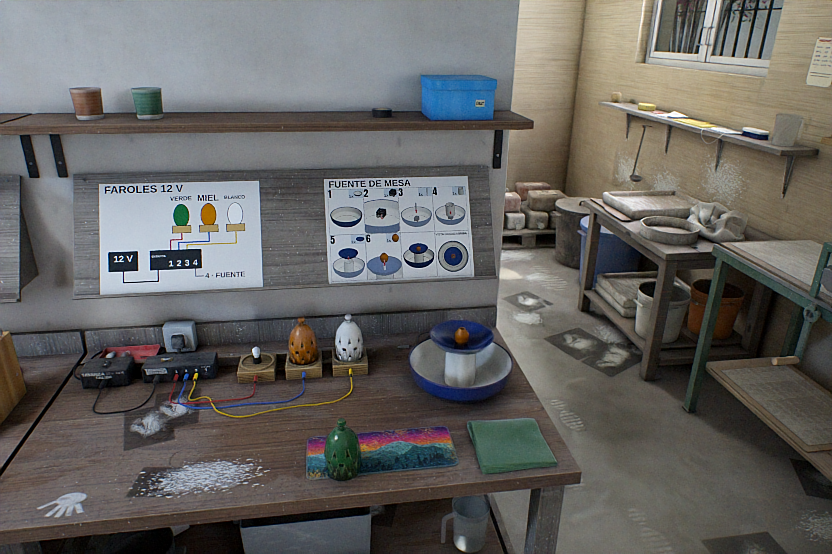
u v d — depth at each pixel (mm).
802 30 2827
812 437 2293
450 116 1508
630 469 2498
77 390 1589
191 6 1490
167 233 1602
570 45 5210
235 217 1632
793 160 2914
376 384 1637
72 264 1690
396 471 1315
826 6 2688
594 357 3350
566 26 5142
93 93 1410
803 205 2870
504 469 1323
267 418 1488
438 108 1496
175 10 1488
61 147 1562
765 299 3050
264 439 1412
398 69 1625
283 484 1274
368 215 1686
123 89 1538
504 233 4921
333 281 1653
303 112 1607
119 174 1600
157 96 1439
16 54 1470
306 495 1245
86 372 1575
